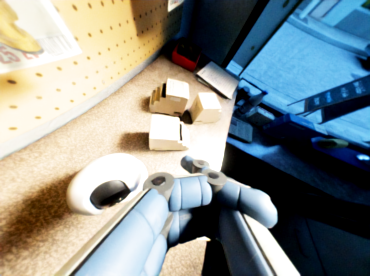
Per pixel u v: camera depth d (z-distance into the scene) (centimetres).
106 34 21.5
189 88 38.3
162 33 37.0
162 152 25.4
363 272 71.7
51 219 17.1
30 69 16.1
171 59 42.0
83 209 11.2
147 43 32.2
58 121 23.4
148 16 28.9
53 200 17.8
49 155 19.7
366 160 84.1
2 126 16.9
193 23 63.1
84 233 17.2
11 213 16.7
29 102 17.3
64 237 16.8
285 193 62.8
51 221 17.0
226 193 5.4
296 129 76.4
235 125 77.1
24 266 15.6
